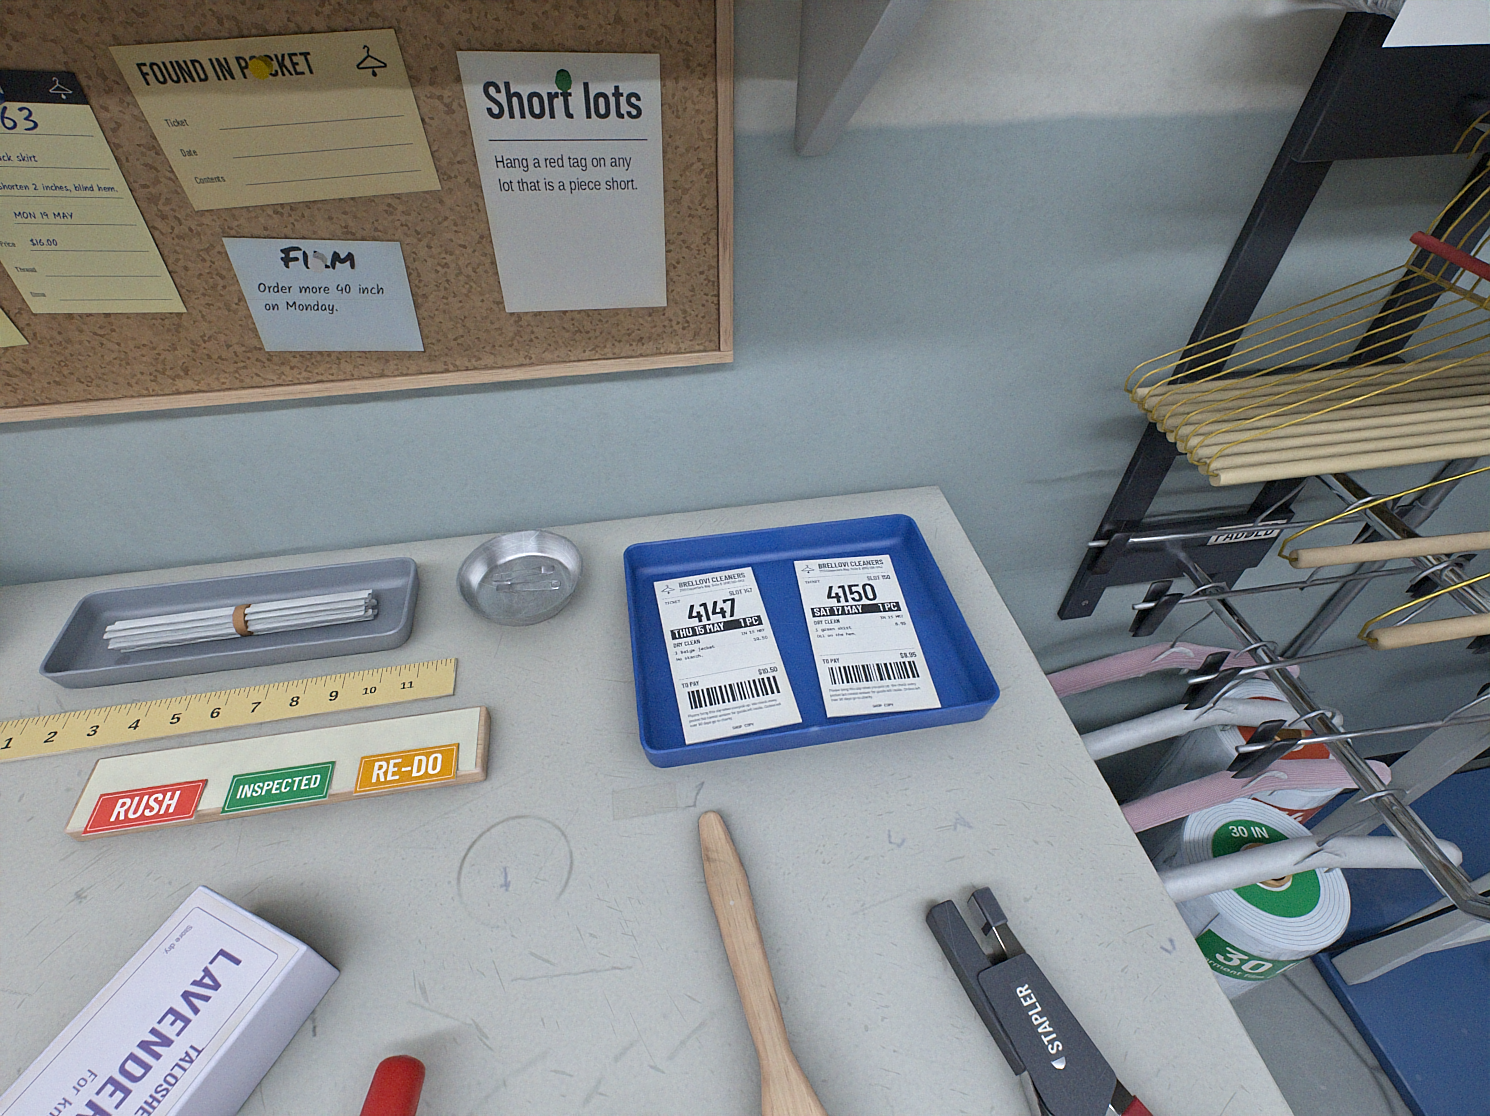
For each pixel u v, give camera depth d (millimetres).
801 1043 376
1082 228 549
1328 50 489
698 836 451
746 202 494
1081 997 392
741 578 596
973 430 669
